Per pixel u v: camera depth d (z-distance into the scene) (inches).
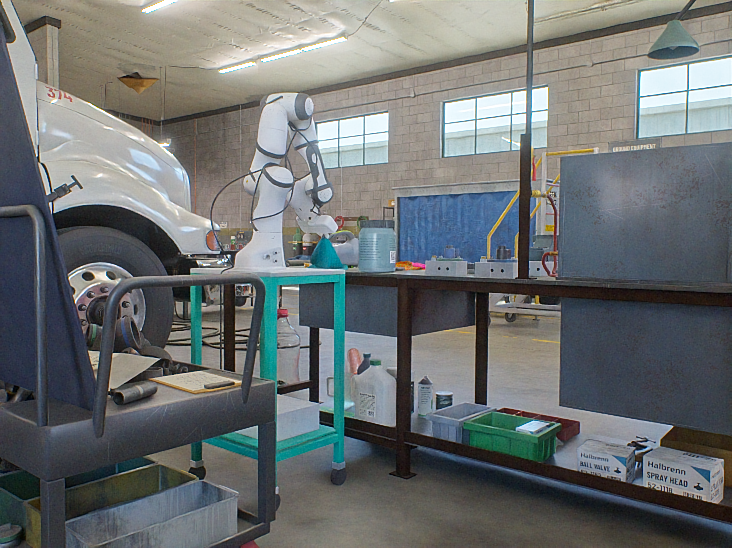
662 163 77.92
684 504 75.80
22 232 55.25
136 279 53.07
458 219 378.71
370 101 583.99
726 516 73.00
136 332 78.81
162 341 165.34
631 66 437.40
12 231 56.50
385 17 445.57
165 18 467.09
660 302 76.92
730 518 72.74
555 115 472.77
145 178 174.80
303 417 95.71
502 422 101.25
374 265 105.63
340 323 97.21
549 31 456.57
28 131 49.97
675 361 77.73
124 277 158.52
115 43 524.05
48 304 55.93
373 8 432.52
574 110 463.57
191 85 634.86
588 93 456.73
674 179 77.11
